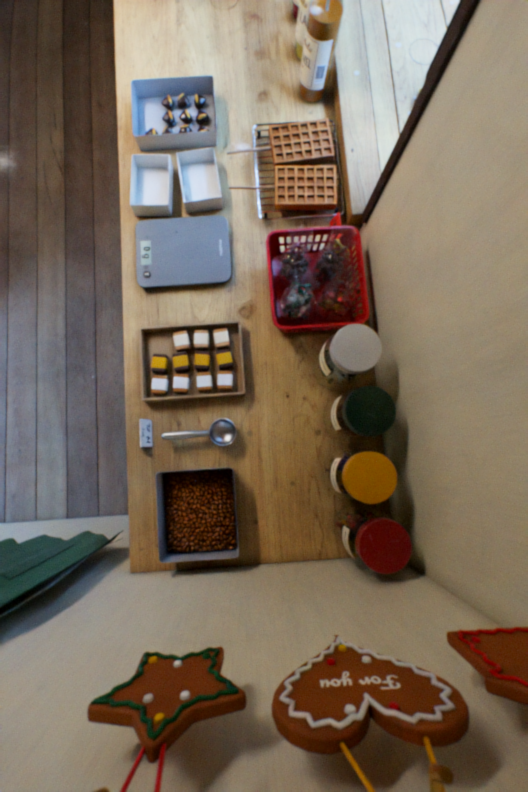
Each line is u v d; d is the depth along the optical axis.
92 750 0.298
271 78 0.910
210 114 0.894
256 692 0.355
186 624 0.511
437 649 0.408
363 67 0.856
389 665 0.298
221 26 0.929
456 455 0.520
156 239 0.839
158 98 0.900
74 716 0.340
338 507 0.781
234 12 0.934
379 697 0.261
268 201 0.869
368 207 0.769
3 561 0.757
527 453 0.388
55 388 1.726
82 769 0.280
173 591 0.644
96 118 1.902
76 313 1.772
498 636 0.331
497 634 0.334
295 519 0.778
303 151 0.839
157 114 0.894
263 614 0.526
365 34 0.867
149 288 0.843
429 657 0.394
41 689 0.385
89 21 1.980
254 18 0.931
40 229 1.826
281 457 0.795
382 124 0.838
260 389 0.813
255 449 0.797
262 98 0.903
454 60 0.467
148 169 0.876
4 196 1.849
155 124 0.891
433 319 0.557
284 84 0.908
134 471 0.792
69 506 1.659
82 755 0.294
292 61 0.916
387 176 0.672
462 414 0.499
